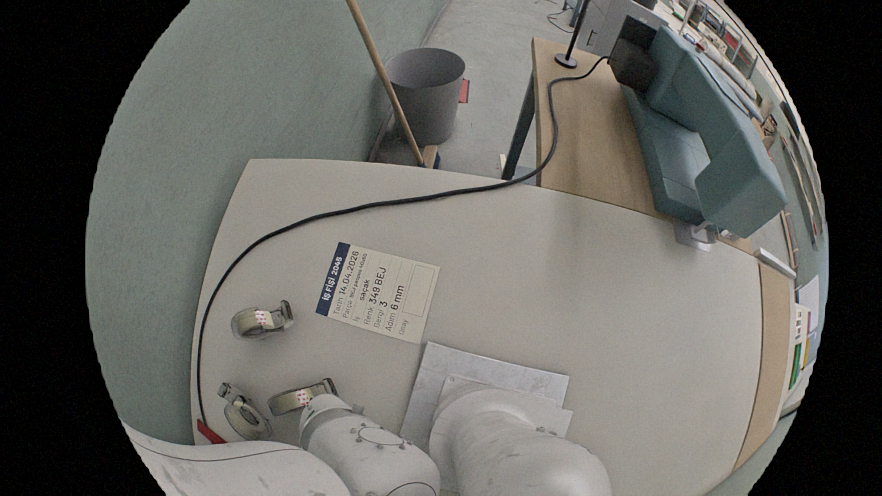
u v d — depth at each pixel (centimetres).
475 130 151.4
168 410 25.2
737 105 25.9
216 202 43.6
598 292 41.9
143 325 23.1
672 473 31.1
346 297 39.7
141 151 17.8
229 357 35.2
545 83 56.9
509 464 11.5
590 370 38.1
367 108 116.5
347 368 36.7
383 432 18.6
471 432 21.7
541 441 13.0
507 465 11.5
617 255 44.1
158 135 21.2
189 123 28.6
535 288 41.7
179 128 26.4
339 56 76.1
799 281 129.1
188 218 35.7
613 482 31.8
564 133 51.8
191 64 21.0
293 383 35.3
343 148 103.6
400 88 107.5
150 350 24.2
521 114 90.4
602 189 48.0
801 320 47.2
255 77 42.6
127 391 12.6
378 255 41.9
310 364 36.4
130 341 18.3
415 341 38.4
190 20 10.8
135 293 21.5
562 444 12.1
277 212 43.4
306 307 38.9
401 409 35.5
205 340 35.4
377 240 42.7
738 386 36.2
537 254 43.3
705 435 33.2
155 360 25.2
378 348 37.9
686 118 48.2
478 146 147.7
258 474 6.9
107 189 9.9
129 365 16.2
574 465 10.1
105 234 11.5
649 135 48.6
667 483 30.4
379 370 37.0
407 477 14.4
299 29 48.7
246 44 33.6
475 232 43.9
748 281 44.7
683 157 47.3
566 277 42.4
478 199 45.7
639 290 42.4
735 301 42.8
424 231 43.5
